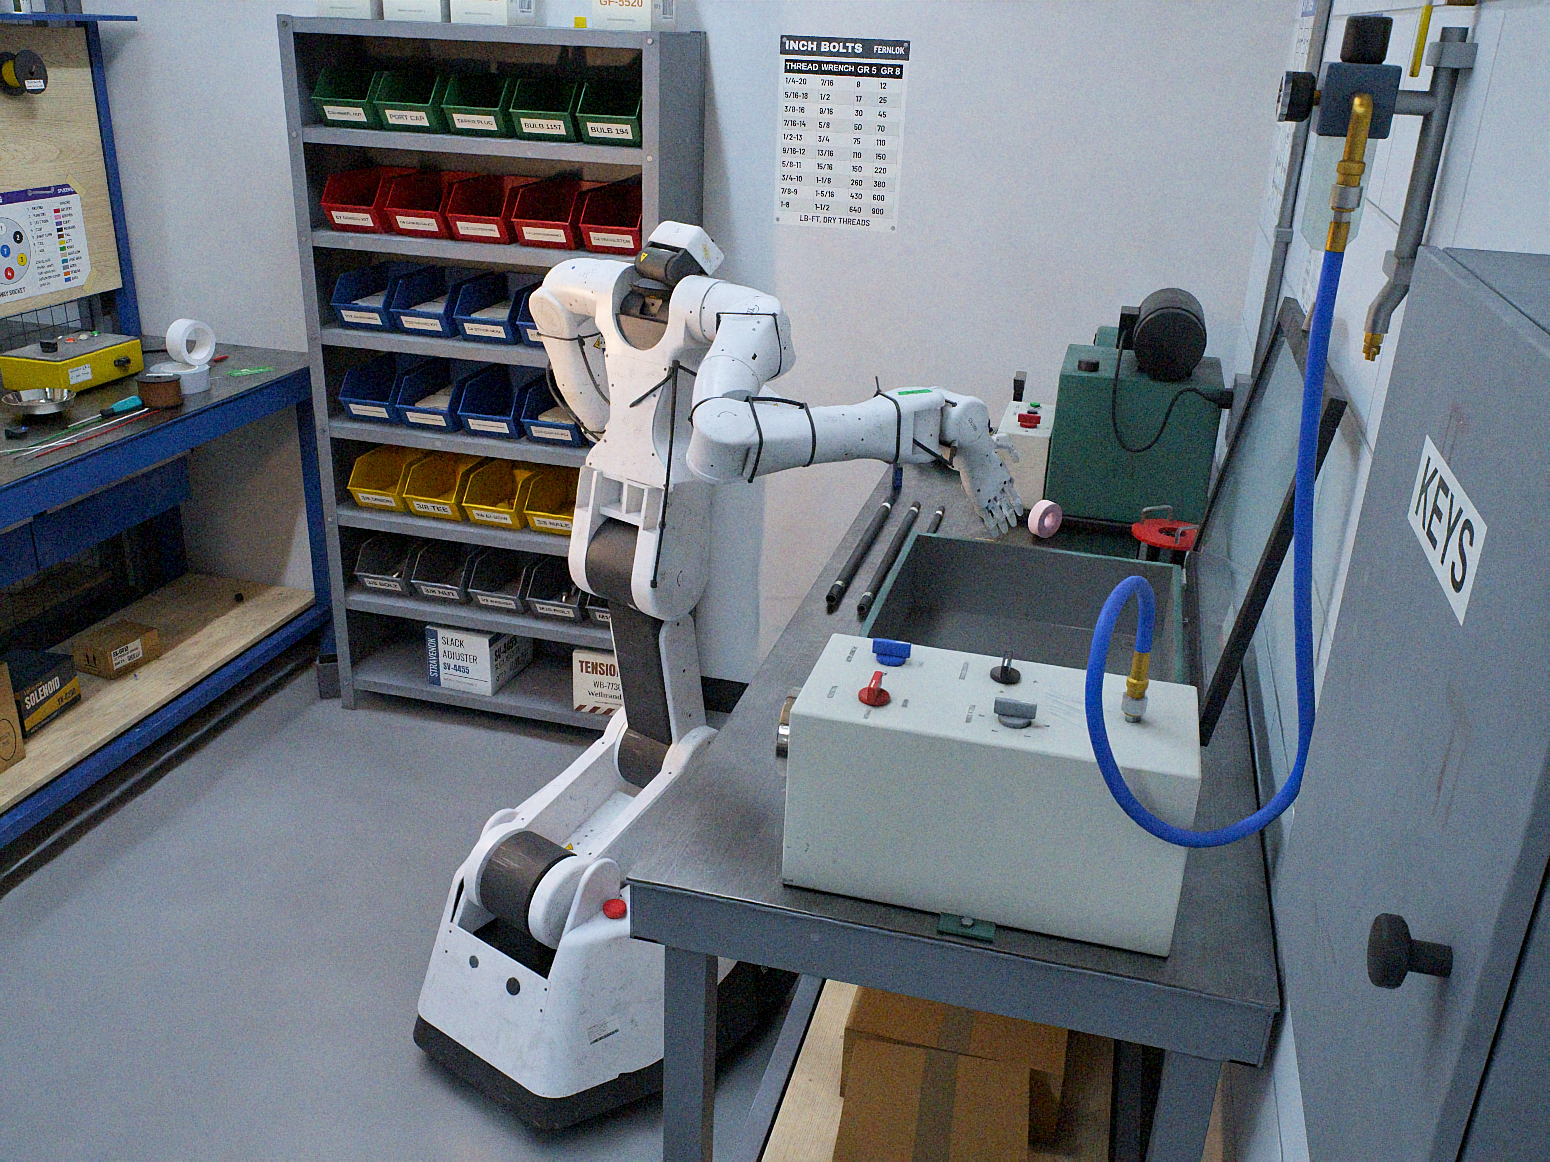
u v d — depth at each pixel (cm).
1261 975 139.3
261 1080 242.3
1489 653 58.9
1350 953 77.2
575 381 238.7
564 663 378.7
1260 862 158.3
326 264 333.9
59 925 280.1
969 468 203.8
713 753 176.8
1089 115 296.6
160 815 318.9
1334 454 154.3
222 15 340.9
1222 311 304.2
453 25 293.4
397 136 306.0
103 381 327.1
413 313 324.6
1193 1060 142.4
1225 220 297.1
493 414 348.9
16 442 285.7
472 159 336.2
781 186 319.8
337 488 352.4
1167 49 287.8
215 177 358.0
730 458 184.4
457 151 303.6
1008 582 214.4
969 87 300.9
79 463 280.7
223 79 347.2
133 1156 225.4
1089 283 309.5
